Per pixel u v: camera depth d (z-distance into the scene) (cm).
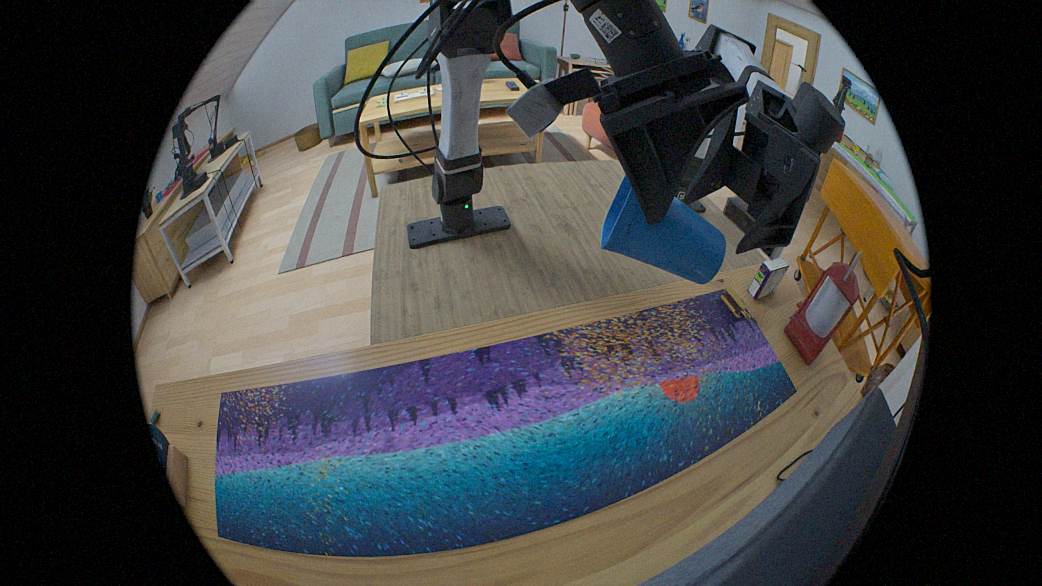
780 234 26.4
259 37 145.7
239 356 93.6
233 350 94.7
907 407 8.1
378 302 51.2
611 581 25.9
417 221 65.7
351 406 37.3
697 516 30.4
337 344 103.9
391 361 42.4
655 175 20.7
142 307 86.8
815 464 13.9
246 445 29.9
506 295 53.8
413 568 25.6
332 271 126.9
